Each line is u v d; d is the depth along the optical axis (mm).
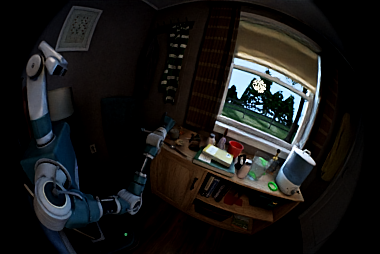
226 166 515
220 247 482
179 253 415
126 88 1003
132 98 1032
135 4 426
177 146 662
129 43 735
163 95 995
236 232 623
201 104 769
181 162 602
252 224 634
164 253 391
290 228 447
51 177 55
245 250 404
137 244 366
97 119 792
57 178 71
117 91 910
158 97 1029
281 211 410
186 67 812
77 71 413
